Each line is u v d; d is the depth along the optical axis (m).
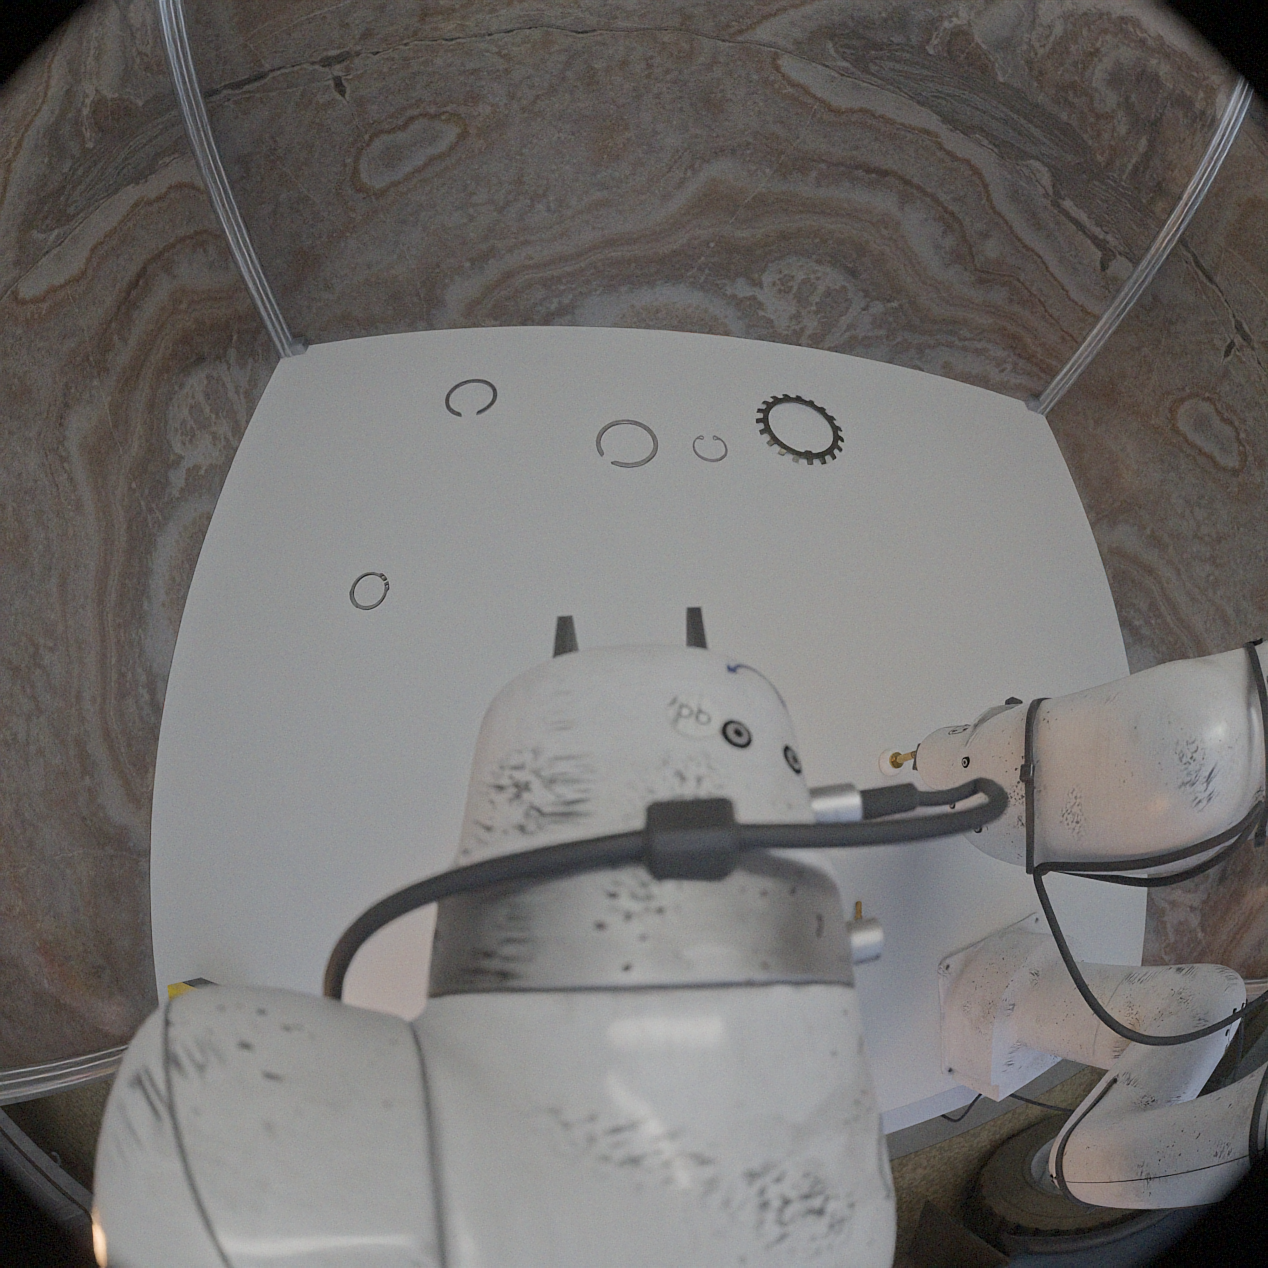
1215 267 0.219
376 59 0.242
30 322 0.162
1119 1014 0.180
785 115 0.320
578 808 0.092
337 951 0.069
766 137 0.346
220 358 0.433
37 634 0.233
